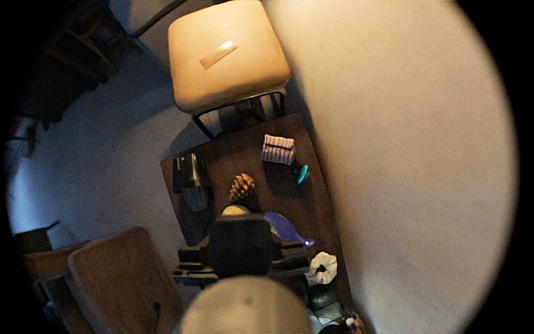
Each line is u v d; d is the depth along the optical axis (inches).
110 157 40.06
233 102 15.99
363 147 13.09
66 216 40.58
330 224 16.95
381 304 14.76
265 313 2.46
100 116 40.26
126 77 40.12
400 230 10.51
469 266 4.26
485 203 3.59
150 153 39.75
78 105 40.62
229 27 13.61
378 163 11.66
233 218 4.42
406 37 5.13
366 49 8.19
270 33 13.82
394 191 10.50
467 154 4.31
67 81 29.88
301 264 7.19
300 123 17.05
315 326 16.51
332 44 11.23
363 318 21.32
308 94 20.59
